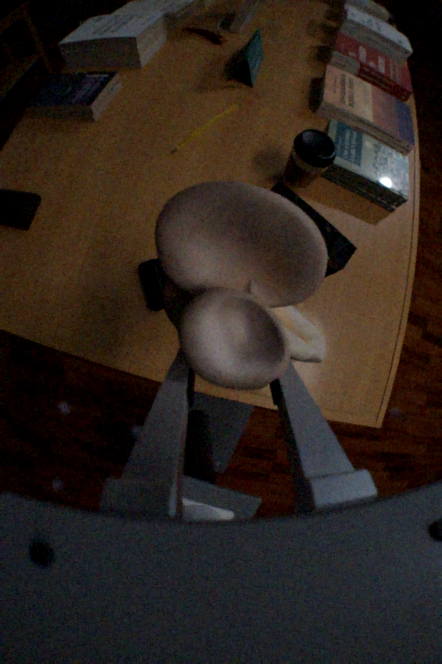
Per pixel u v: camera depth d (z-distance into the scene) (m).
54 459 1.053
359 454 1.311
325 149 0.310
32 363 1.042
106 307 0.365
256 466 1.217
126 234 0.369
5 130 0.957
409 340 1.361
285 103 0.411
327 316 0.420
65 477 1.060
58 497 1.048
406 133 0.410
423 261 1.385
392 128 0.403
